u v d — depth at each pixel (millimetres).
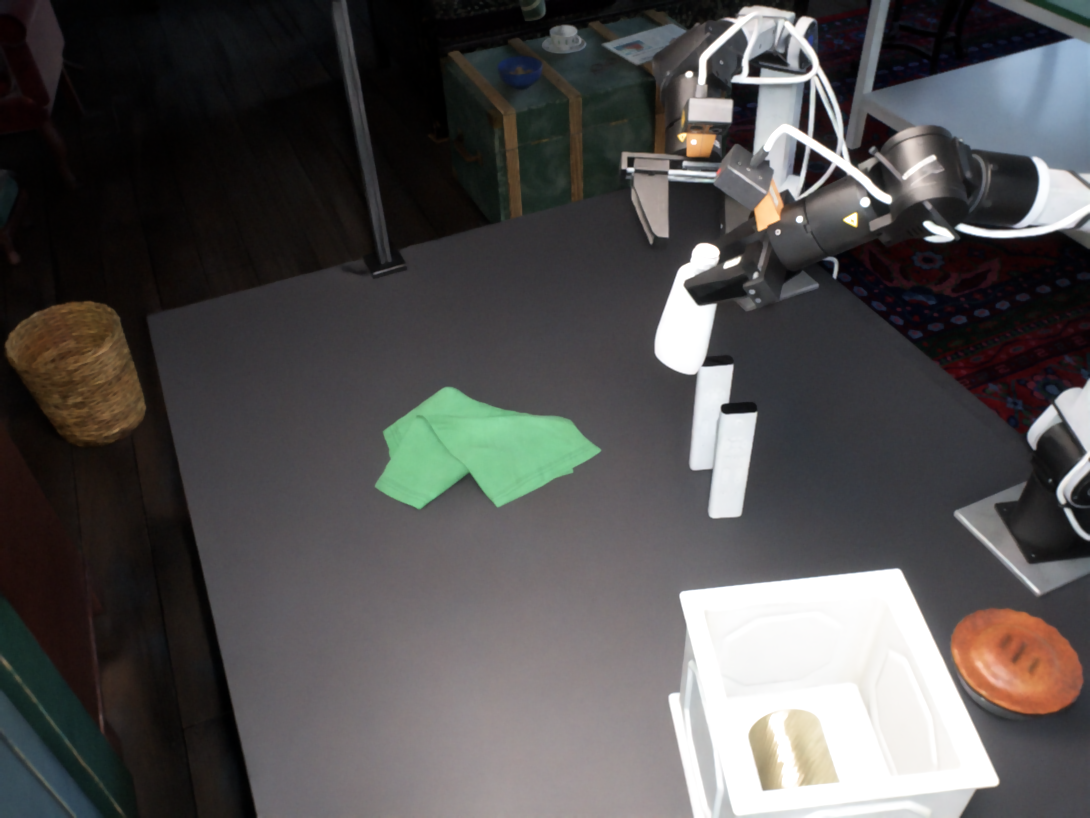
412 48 3581
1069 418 1008
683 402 1311
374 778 930
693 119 876
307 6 4779
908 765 849
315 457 1259
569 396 1329
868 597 862
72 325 2481
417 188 3406
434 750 950
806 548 1118
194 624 2064
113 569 2183
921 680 803
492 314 1475
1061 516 1046
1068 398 1015
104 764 1648
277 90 4059
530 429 1257
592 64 3055
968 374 2552
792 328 1422
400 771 935
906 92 3305
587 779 922
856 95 3339
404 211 3293
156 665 1991
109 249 3184
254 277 3032
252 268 3070
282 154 3633
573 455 1240
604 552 1125
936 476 1194
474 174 3172
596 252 1590
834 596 857
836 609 872
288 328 1468
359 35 4474
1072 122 3101
